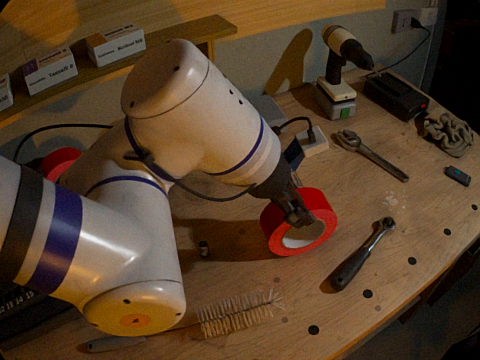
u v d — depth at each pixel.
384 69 1.126
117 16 0.638
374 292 0.637
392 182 0.816
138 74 0.378
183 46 0.356
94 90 0.752
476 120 2.235
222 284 0.659
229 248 0.711
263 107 0.919
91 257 0.287
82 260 0.282
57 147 0.785
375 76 1.036
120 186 0.375
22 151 0.735
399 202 0.776
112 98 0.790
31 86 0.558
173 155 0.399
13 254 0.241
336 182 0.819
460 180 0.804
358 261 0.659
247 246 0.713
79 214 0.291
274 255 0.698
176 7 0.692
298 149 0.516
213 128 0.387
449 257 0.675
